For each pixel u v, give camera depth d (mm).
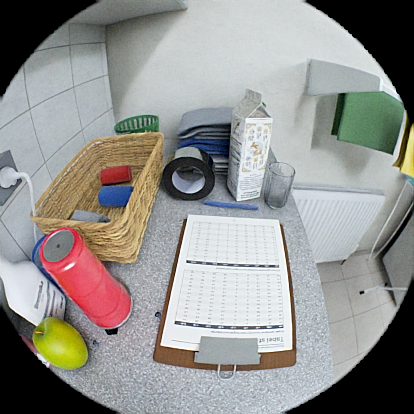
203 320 293
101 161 598
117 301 271
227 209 497
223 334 273
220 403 179
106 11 320
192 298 325
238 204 494
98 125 652
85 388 171
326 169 861
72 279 194
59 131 440
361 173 842
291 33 487
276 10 428
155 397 185
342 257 1171
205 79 661
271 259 379
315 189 855
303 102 673
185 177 602
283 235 425
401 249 950
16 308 166
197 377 218
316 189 846
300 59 555
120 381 200
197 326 285
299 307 298
